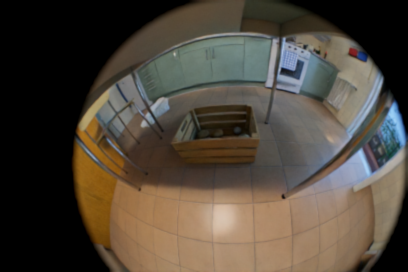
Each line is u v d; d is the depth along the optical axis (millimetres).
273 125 735
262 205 447
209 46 571
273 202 453
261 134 677
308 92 1115
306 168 547
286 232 373
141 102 938
